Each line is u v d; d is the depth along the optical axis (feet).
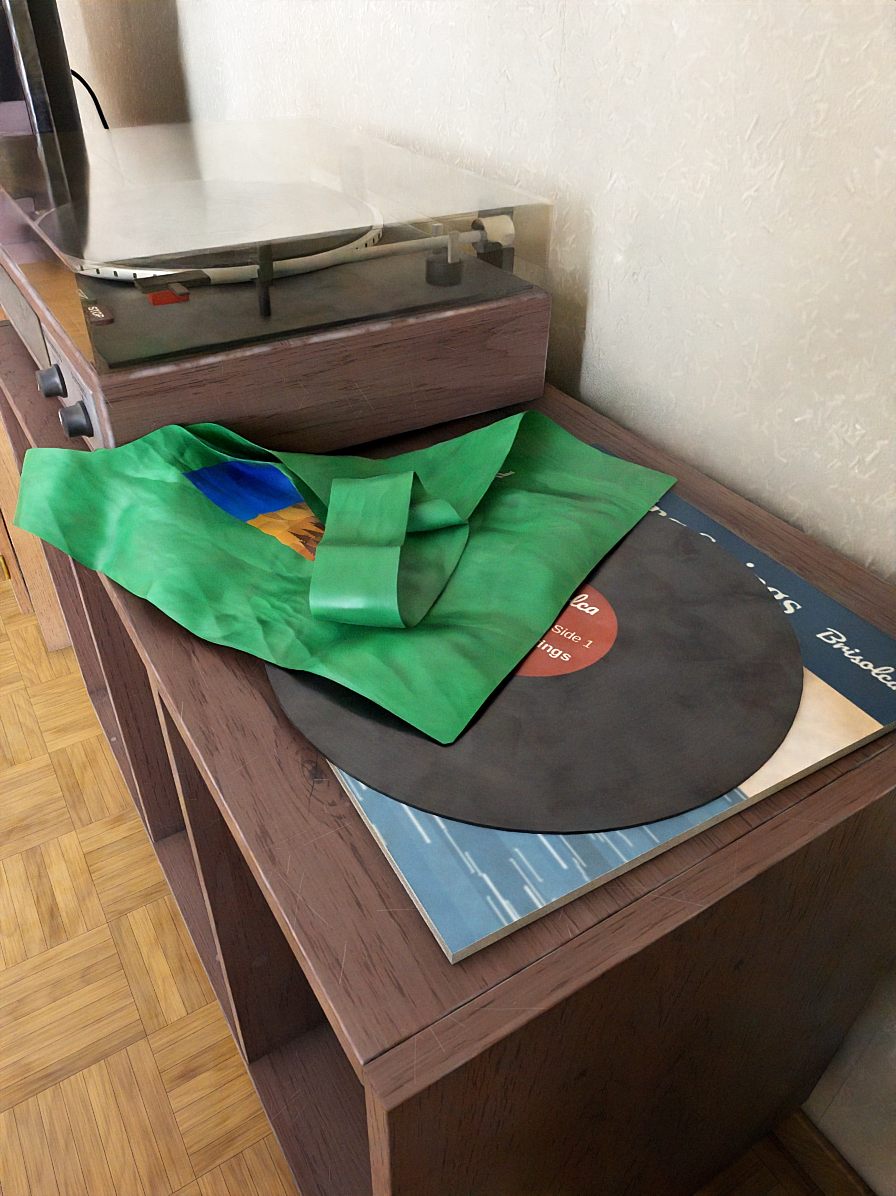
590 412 2.424
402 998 1.075
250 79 3.936
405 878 1.185
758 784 1.329
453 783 1.309
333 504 1.732
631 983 1.184
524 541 1.752
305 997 2.535
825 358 1.879
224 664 1.560
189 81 4.589
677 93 1.995
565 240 2.471
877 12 1.574
